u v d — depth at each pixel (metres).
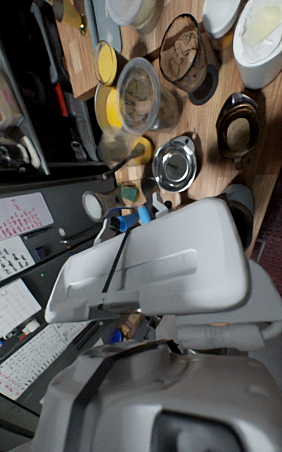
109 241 0.139
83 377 0.071
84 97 0.535
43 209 1.097
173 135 0.401
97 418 0.052
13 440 1.304
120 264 0.114
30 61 1.394
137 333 2.772
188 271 0.082
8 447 1.279
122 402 0.052
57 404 0.058
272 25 0.180
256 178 0.332
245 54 0.186
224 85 0.299
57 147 1.863
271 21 0.180
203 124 0.349
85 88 0.489
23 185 1.016
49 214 1.139
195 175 0.411
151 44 0.328
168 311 0.077
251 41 0.189
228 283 0.066
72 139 1.682
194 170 0.368
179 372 0.072
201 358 0.087
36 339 1.288
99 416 0.052
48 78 1.221
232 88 0.294
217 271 0.071
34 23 1.034
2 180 1.507
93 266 0.134
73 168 2.088
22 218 1.001
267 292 0.067
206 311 0.076
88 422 0.052
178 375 0.070
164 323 0.489
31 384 1.340
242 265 0.068
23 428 1.380
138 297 0.090
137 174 0.535
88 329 1.826
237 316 0.069
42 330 1.317
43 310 1.262
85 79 0.474
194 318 0.079
